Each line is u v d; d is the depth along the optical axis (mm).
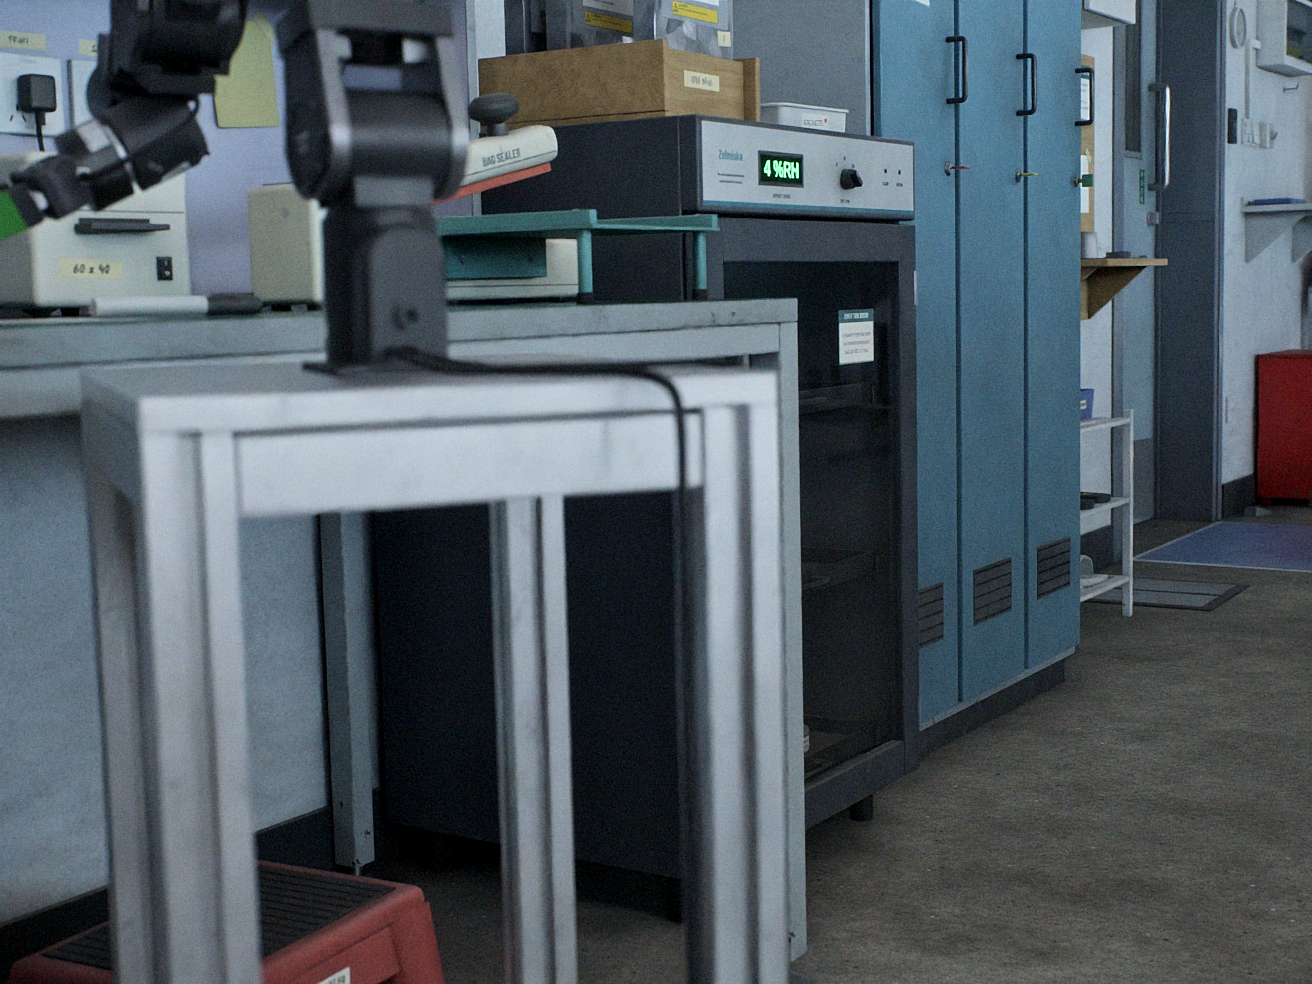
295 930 1650
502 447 817
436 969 1782
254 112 2219
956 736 3173
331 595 2402
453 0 2211
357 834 2429
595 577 2271
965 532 3078
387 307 923
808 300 2715
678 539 816
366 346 923
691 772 825
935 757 3058
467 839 2662
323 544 2401
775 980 892
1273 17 6059
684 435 809
